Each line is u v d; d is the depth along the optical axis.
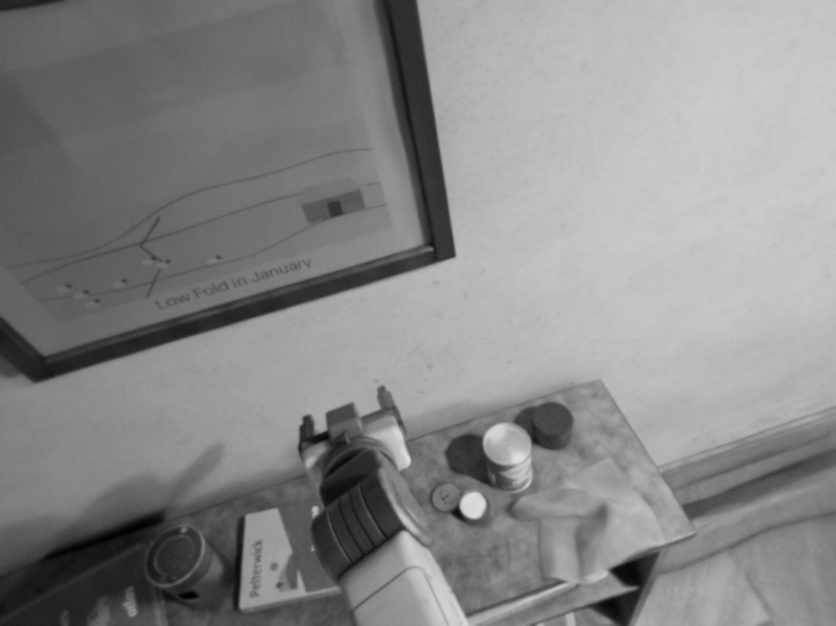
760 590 1.620
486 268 0.928
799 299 1.261
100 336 0.797
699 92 0.800
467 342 1.052
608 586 1.281
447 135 0.738
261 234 0.750
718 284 1.137
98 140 0.614
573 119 0.774
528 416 1.186
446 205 0.778
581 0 0.664
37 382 0.803
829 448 1.859
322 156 0.696
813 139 0.926
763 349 1.378
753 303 1.222
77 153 0.617
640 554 0.983
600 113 0.780
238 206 0.713
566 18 0.675
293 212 0.739
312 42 0.603
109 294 0.753
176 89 0.599
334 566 0.419
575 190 0.863
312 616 0.990
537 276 0.976
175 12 0.551
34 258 0.688
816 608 1.575
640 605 1.361
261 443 1.096
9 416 0.874
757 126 0.874
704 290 1.139
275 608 1.007
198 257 0.749
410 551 0.400
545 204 0.866
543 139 0.783
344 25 0.600
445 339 1.028
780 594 1.606
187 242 0.729
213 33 0.572
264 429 1.068
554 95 0.741
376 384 1.066
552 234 0.915
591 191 0.874
